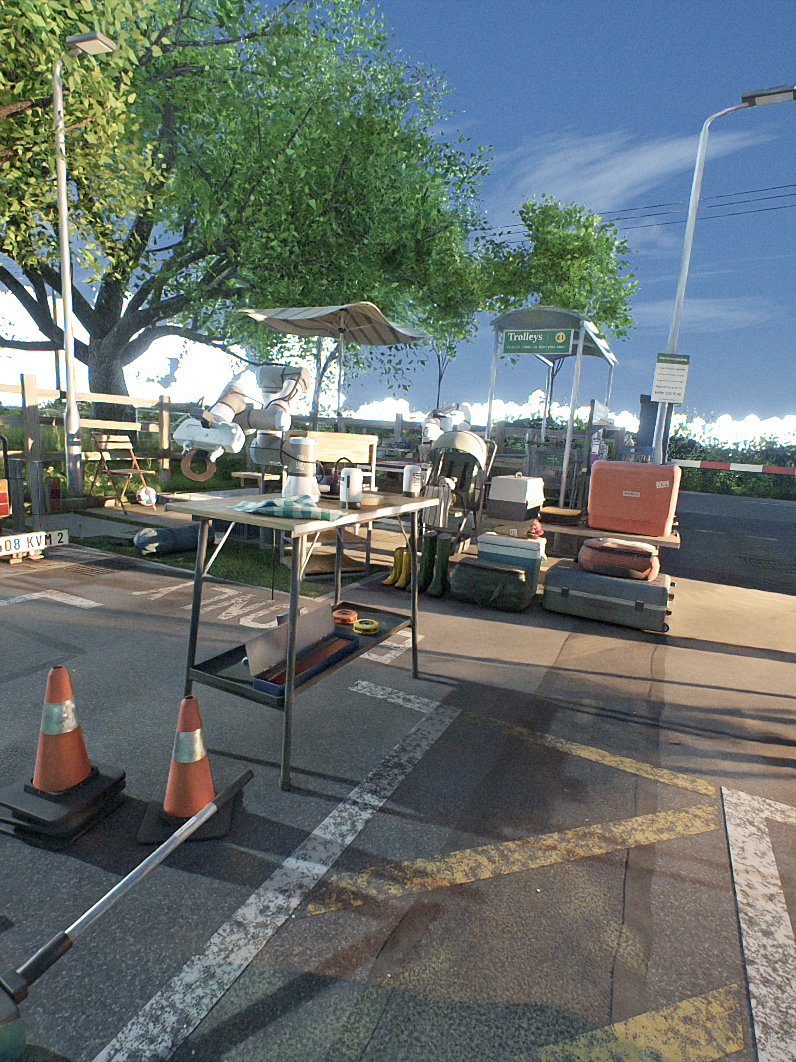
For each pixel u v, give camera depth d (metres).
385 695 2.119
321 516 1.446
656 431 6.026
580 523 4.036
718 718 2.122
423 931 1.119
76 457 5.972
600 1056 0.912
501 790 1.590
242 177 6.947
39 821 1.281
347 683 2.201
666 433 6.258
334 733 1.830
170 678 2.142
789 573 4.992
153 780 1.531
